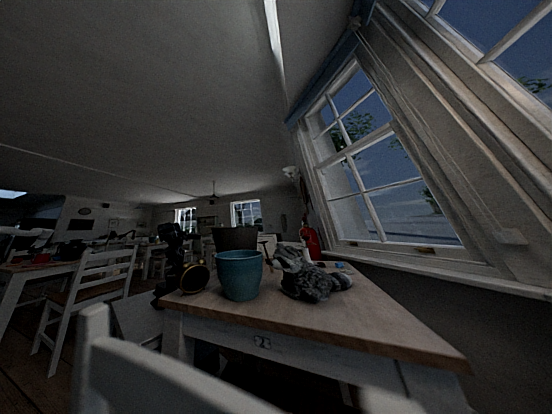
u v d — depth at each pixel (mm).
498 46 411
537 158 386
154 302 707
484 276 468
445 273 510
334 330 304
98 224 5388
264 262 924
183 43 1056
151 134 2015
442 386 240
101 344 187
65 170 2979
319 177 1189
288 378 768
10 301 1025
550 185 358
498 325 447
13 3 840
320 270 486
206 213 6067
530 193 383
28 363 937
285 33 853
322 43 908
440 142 546
